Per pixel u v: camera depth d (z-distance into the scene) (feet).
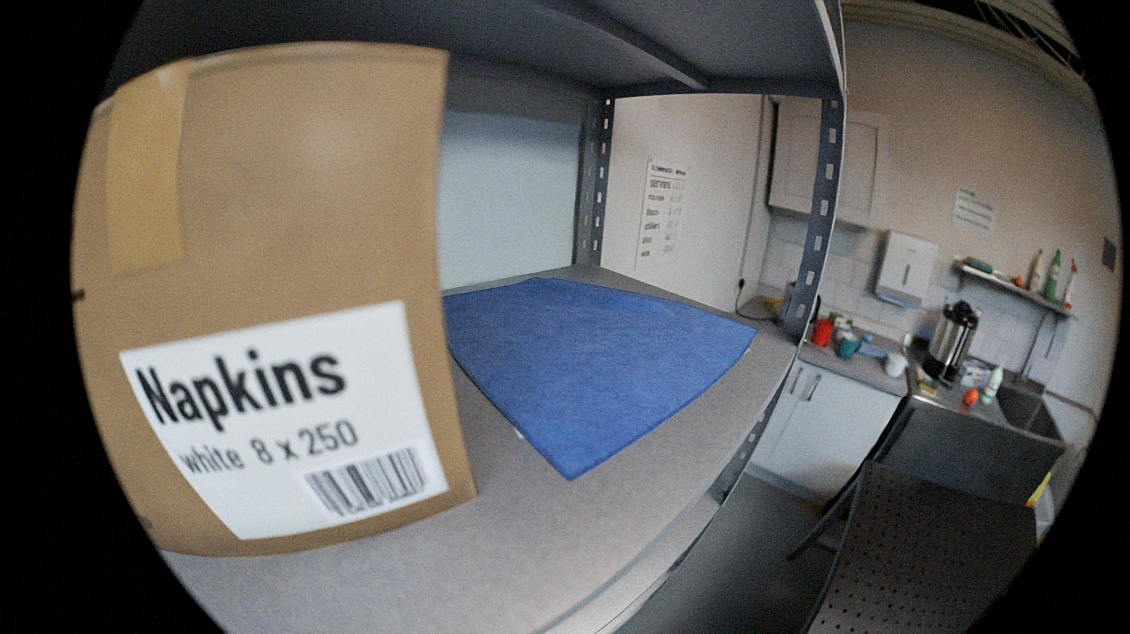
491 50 1.266
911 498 1.701
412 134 0.320
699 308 1.643
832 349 3.957
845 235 4.743
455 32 1.014
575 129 1.998
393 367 0.370
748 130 4.032
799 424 4.076
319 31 0.698
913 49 2.927
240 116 0.166
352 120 0.266
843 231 4.761
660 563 1.240
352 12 0.654
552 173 1.971
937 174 3.275
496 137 1.636
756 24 0.772
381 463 0.373
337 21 0.678
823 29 0.539
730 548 3.421
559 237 2.152
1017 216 2.042
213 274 0.179
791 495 4.264
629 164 2.454
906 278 3.700
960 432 1.976
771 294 5.962
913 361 3.452
